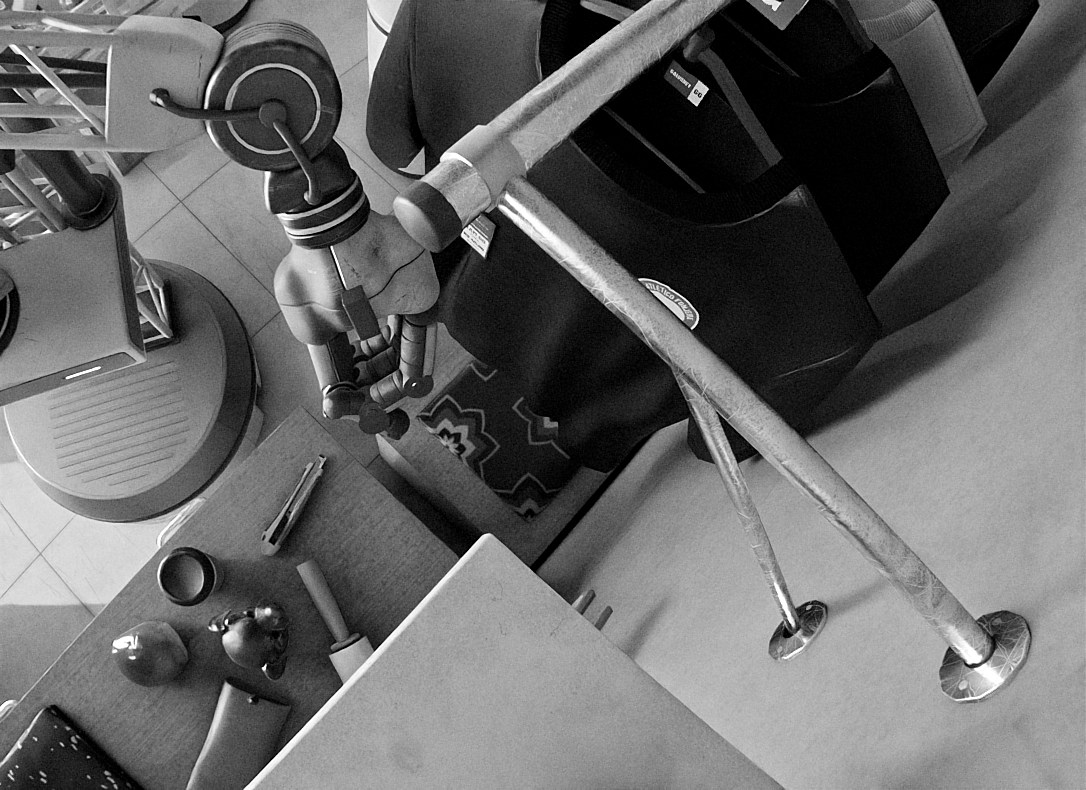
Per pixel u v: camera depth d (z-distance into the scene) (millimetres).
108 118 333
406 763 224
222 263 1758
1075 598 228
